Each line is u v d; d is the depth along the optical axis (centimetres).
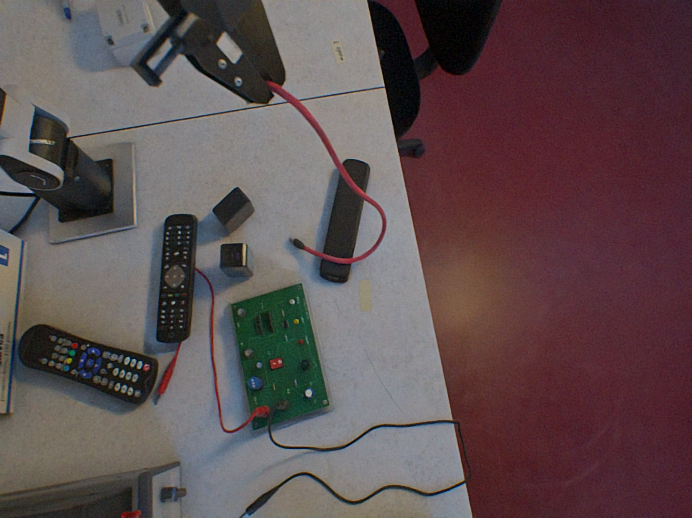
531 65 187.4
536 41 191.1
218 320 64.5
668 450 145.4
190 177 70.8
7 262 62.4
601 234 166.4
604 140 177.9
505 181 171.8
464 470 142.4
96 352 60.5
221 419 56.7
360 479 58.9
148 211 69.0
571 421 147.3
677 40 192.9
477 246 164.0
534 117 180.2
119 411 60.6
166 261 64.5
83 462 58.7
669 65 189.0
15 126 51.3
